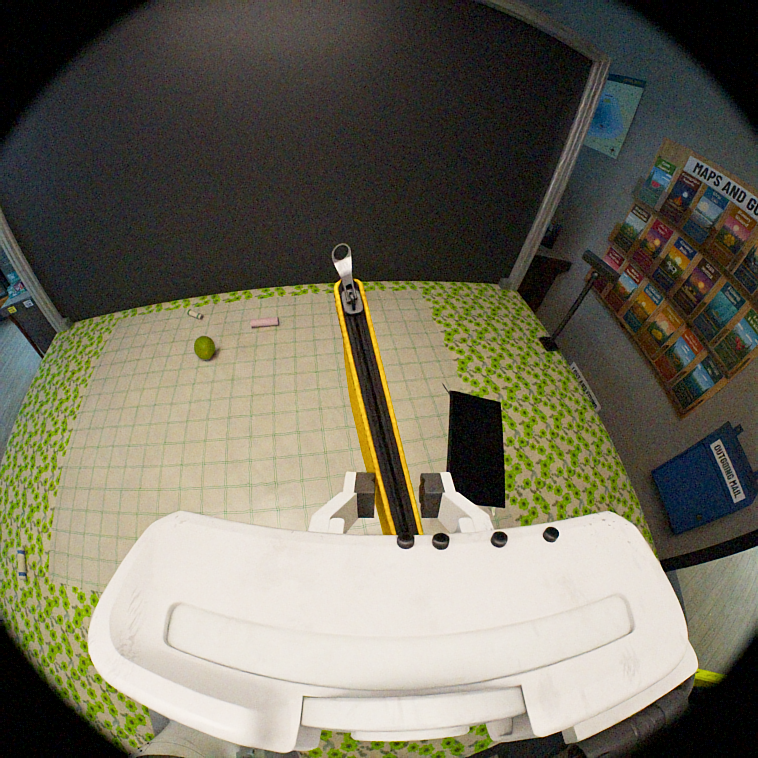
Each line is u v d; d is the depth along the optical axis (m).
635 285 0.885
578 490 0.588
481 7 0.280
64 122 0.239
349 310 0.127
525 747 0.547
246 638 0.054
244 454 0.558
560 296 1.388
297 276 0.882
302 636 0.058
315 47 0.352
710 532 0.543
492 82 0.458
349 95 0.469
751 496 0.364
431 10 0.296
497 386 0.753
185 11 0.181
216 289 0.835
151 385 0.615
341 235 0.799
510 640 0.055
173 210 0.581
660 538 0.771
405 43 0.370
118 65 0.212
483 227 0.853
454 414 0.668
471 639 0.057
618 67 0.520
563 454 0.647
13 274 0.629
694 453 0.596
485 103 0.510
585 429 0.702
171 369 0.653
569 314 0.772
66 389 0.551
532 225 0.858
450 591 0.070
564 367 0.841
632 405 0.995
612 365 1.099
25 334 1.178
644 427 0.929
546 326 1.538
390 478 0.122
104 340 0.678
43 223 0.398
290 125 0.503
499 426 0.670
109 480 0.452
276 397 0.650
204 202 0.598
